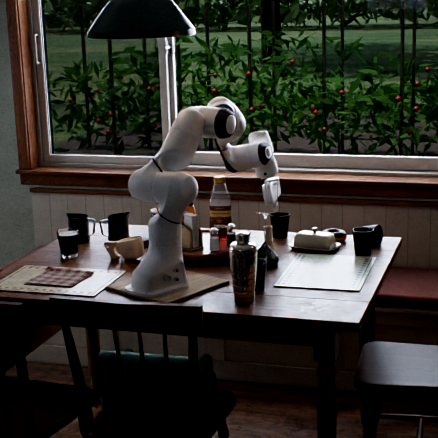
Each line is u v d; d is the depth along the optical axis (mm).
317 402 3140
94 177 4919
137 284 3257
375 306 4179
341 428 3971
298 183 4608
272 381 4414
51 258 3740
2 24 4880
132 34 3276
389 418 3675
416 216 4469
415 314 4140
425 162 4552
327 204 4581
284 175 4668
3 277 3524
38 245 5102
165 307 2725
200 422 2885
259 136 3802
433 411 4096
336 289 3253
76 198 4968
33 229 5113
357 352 4270
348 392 4307
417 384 3249
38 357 4760
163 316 2732
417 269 4485
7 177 5084
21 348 2832
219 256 3566
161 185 3208
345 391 4319
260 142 3764
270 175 3843
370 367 3400
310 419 4060
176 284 3294
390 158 4597
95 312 2784
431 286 4240
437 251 4479
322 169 4686
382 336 4217
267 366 4404
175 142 3275
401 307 4156
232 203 4722
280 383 4405
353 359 4283
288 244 3763
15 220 5132
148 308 2735
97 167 5015
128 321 2758
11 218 5137
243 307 3119
